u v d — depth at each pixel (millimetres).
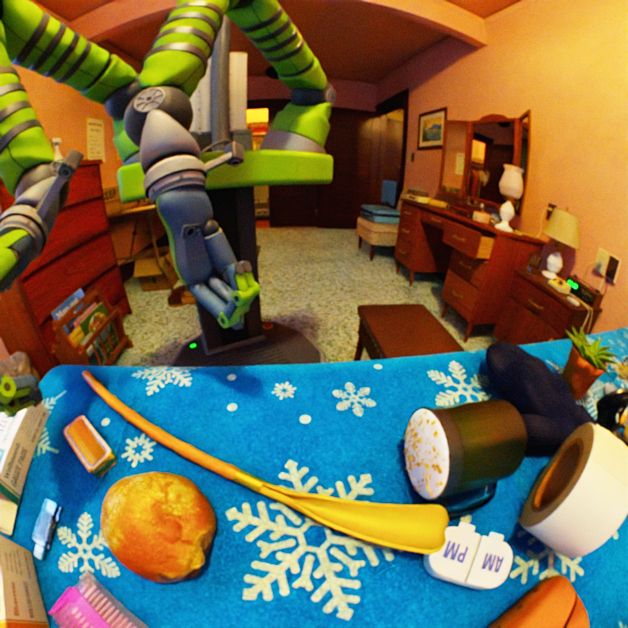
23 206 139
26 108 111
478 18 661
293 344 1059
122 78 284
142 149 180
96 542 139
